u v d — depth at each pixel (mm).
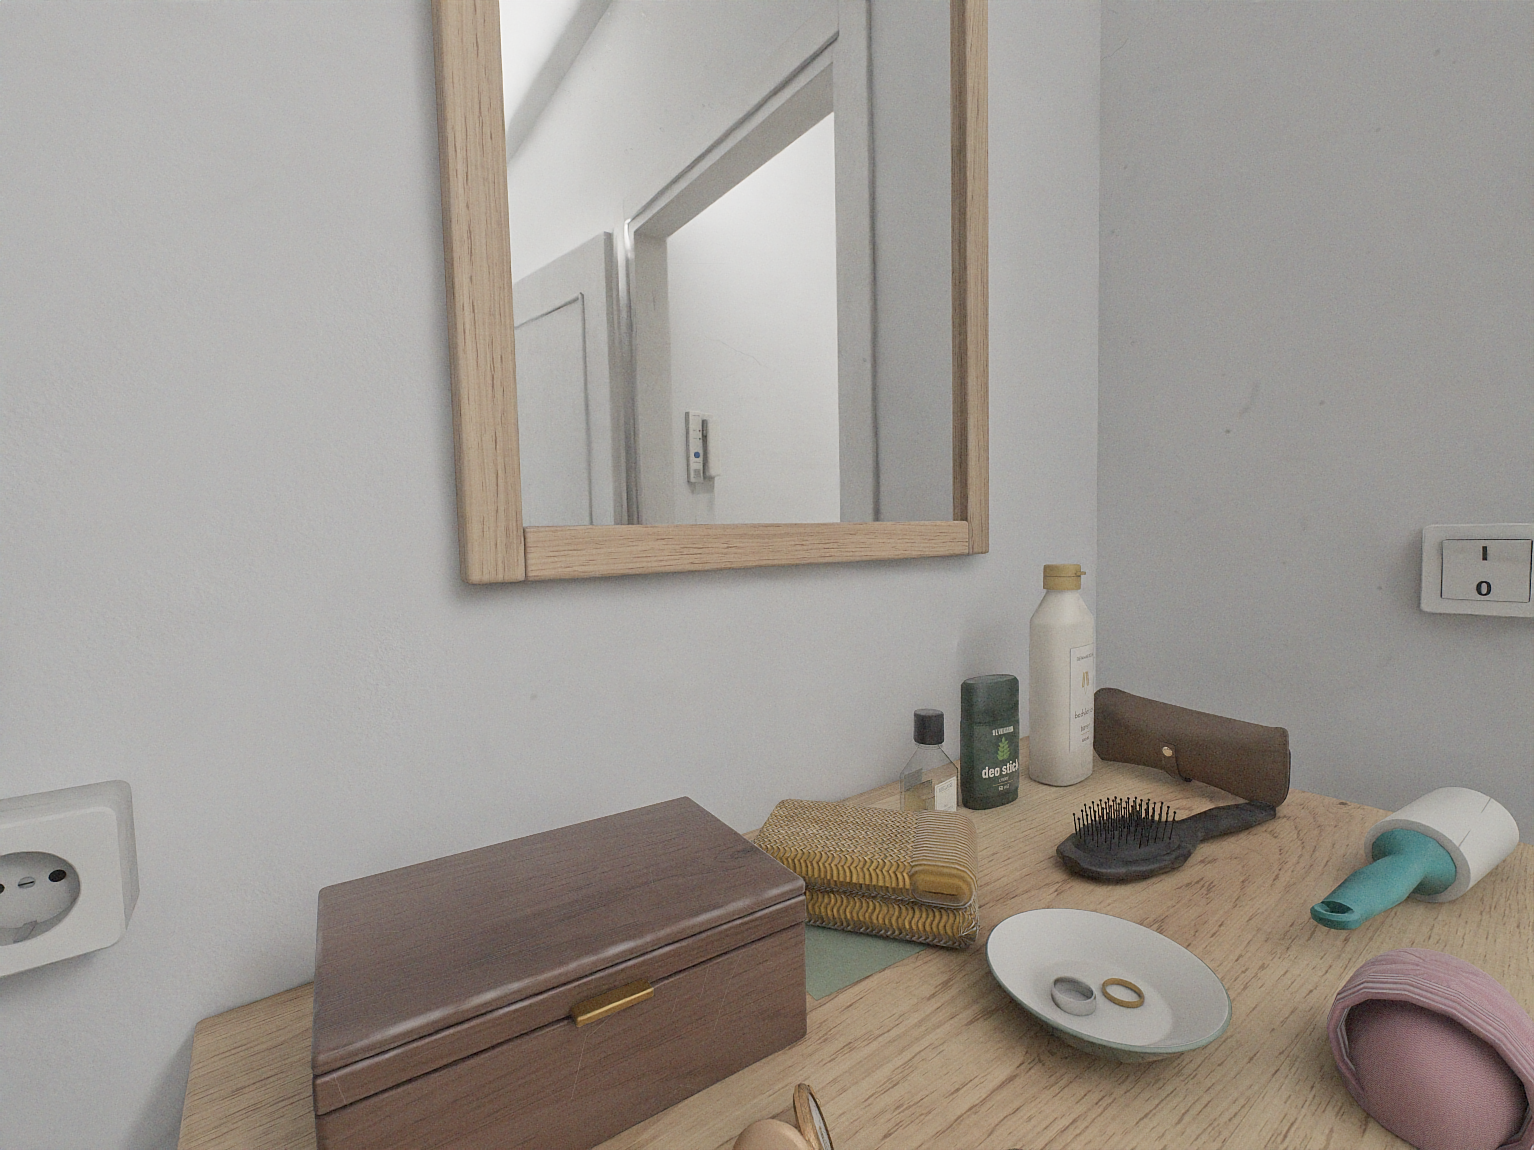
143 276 332
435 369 411
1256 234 730
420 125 401
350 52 379
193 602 348
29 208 308
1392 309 646
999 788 592
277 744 371
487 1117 248
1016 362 768
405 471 403
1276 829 539
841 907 408
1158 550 828
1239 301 746
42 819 287
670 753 518
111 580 329
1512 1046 249
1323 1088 292
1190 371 789
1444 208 615
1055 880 469
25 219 308
